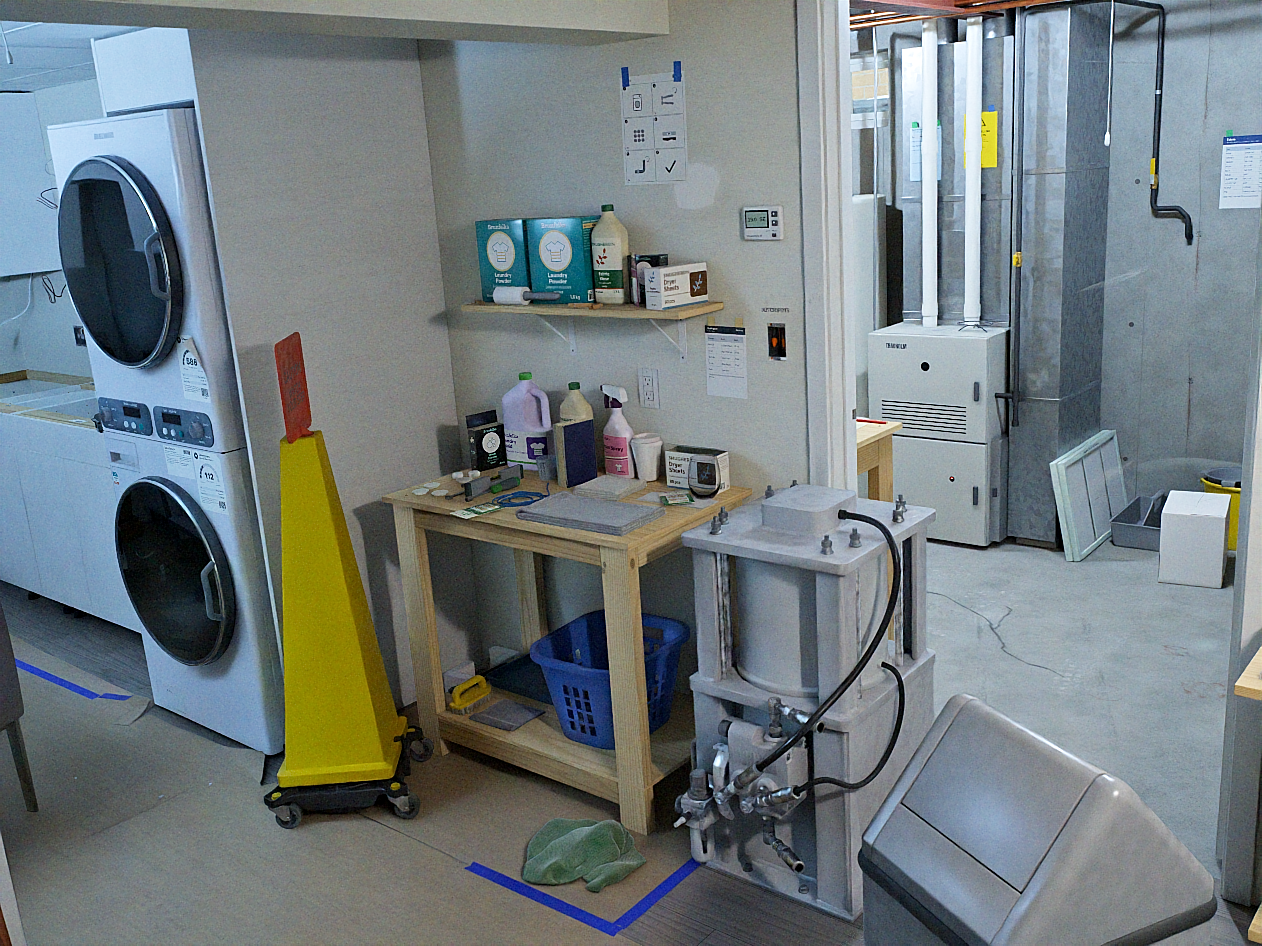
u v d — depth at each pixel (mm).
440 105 3612
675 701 3463
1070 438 4878
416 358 3743
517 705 3496
